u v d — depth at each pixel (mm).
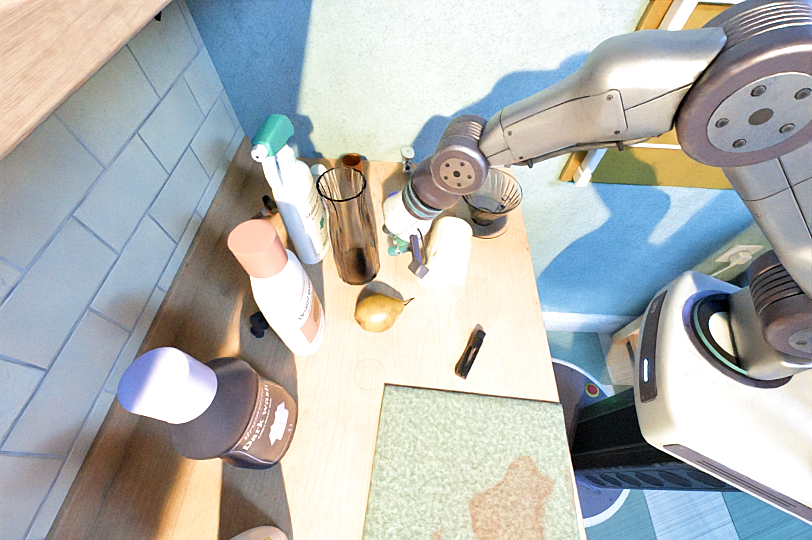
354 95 644
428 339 539
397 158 766
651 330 492
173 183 512
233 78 622
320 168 620
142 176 453
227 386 296
